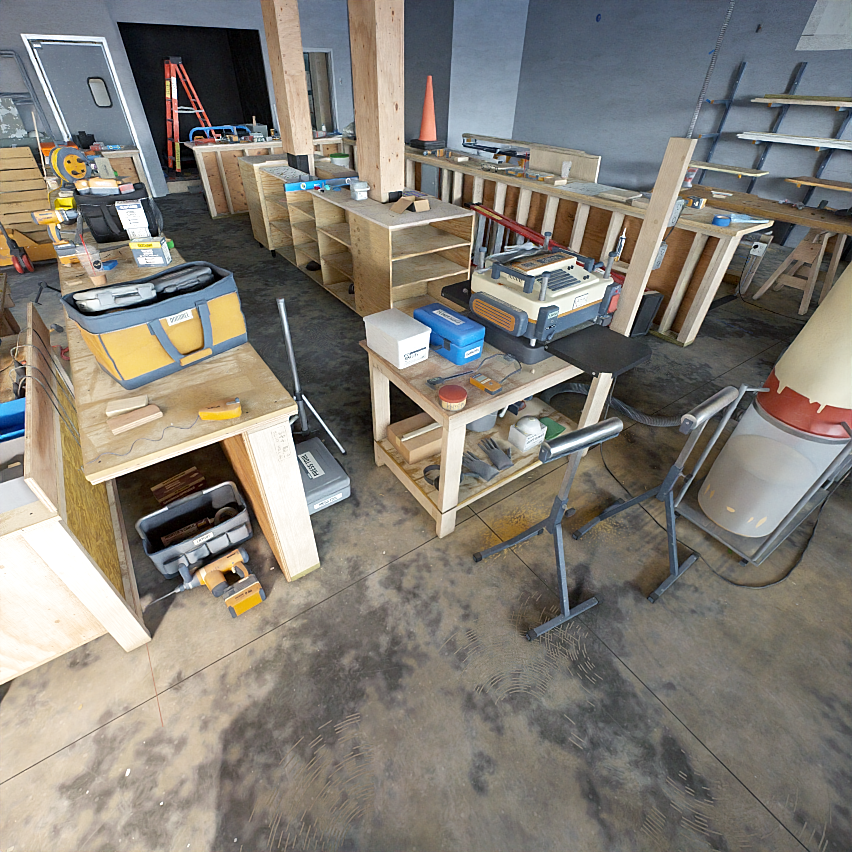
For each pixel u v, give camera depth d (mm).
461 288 2373
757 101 5445
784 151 5695
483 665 1710
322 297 4448
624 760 1479
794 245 5937
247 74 8554
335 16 7986
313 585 1965
